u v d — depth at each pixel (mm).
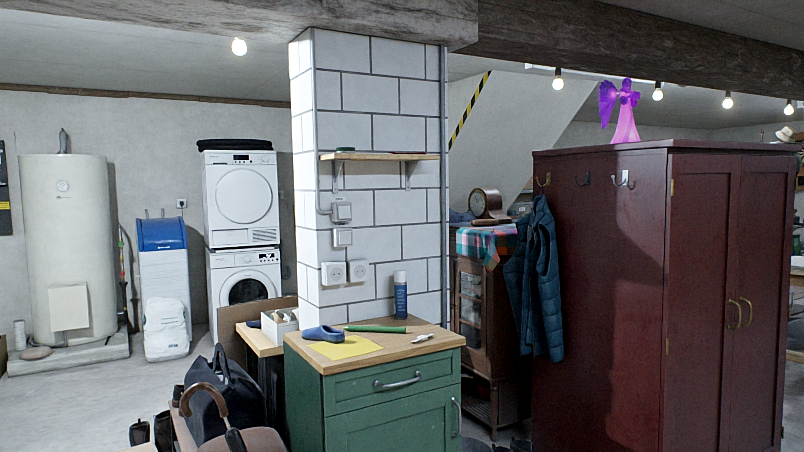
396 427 1736
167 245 4236
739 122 8338
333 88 1958
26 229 4050
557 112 4763
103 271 4276
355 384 1645
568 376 2275
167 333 4108
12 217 4371
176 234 4294
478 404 3000
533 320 2309
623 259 1991
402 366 1721
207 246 4729
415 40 2108
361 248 2067
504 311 2687
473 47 2386
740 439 2197
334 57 1952
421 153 2064
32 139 4402
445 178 2220
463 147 4690
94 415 3139
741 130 8993
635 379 1977
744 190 2052
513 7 2259
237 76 4156
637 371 1967
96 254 4209
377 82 2051
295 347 1789
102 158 4278
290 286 5660
